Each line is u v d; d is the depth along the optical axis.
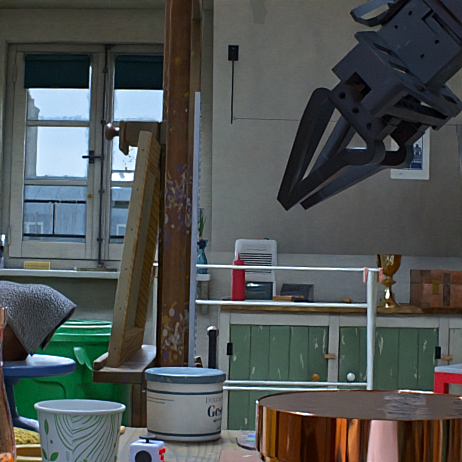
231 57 4.270
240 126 4.486
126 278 1.745
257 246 4.522
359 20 0.646
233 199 4.732
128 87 4.983
